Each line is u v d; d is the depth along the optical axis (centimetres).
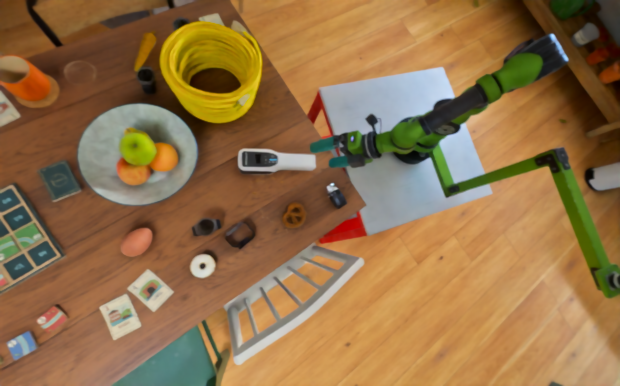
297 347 153.1
